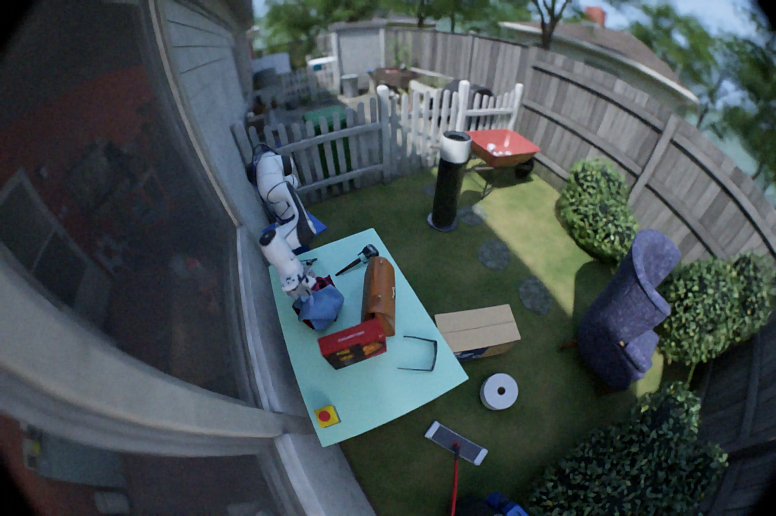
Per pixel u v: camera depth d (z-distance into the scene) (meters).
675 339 1.181
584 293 1.941
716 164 0.825
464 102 2.521
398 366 0.887
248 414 0.551
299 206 0.830
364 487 1.095
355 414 0.769
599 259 2.198
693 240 1.297
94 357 0.159
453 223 2.489
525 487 1.008
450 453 1.233
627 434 0.685
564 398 1.378
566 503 0.640
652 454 0.478
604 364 1.192
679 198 1.358
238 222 1.327
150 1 0.282
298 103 5.426
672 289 1.252
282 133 1.967
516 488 1.015
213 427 0.371
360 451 1.254
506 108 3.125
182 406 0.315
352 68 5.332
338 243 1.280
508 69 2.701
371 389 0.830
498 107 2.808
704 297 0.840
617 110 1.664
